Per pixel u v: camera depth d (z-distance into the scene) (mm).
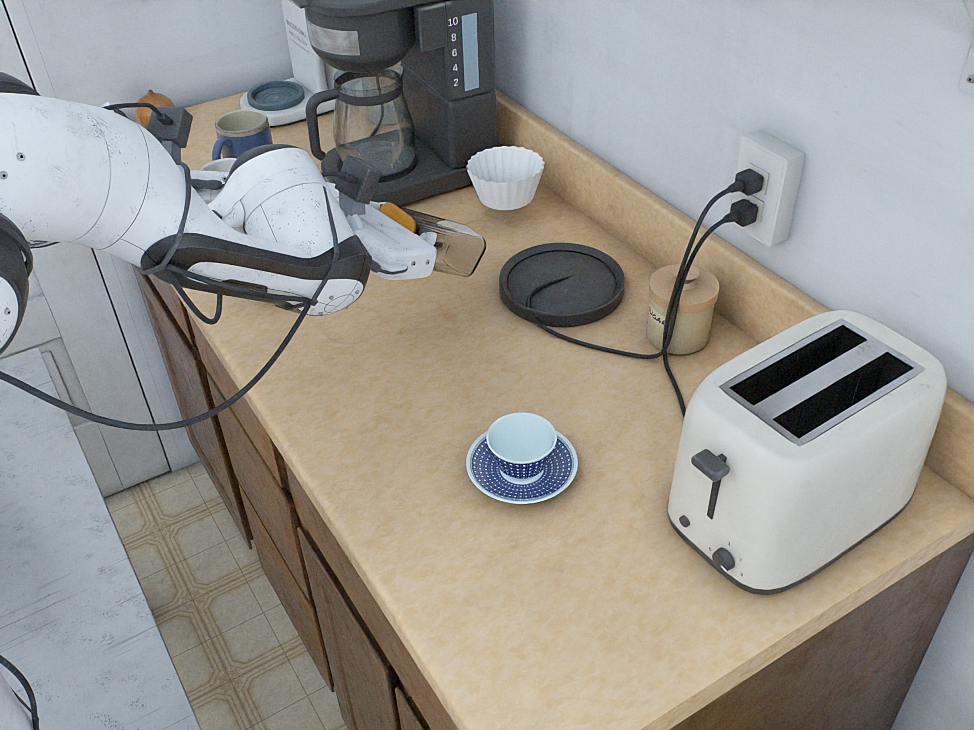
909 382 959
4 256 650
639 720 901
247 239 855
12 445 1449
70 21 1728
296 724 1895
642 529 1071
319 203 956
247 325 1370
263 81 1980
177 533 2268
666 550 1048
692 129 1296
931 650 1273
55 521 1334
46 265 1950
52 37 1727
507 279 1414
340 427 1208
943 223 1013
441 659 955
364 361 1303
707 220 1339
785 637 967
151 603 2121
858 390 1005
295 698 1937
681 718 935
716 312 1362
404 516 1095
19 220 701
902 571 1048
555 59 1513
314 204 952
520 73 1617
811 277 1207
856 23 1015
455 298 1405
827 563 1011
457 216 1573
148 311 2047
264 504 1621
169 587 2152
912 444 976
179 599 2126
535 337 1331
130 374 2195
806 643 1010
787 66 1116
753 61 1158
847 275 1154
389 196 1570
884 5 979
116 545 1298
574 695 921
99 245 789
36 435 1463
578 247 1460
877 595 1047
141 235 787
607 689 925
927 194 1017
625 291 1405
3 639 1193
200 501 2341
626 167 1456
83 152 724
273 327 1365
